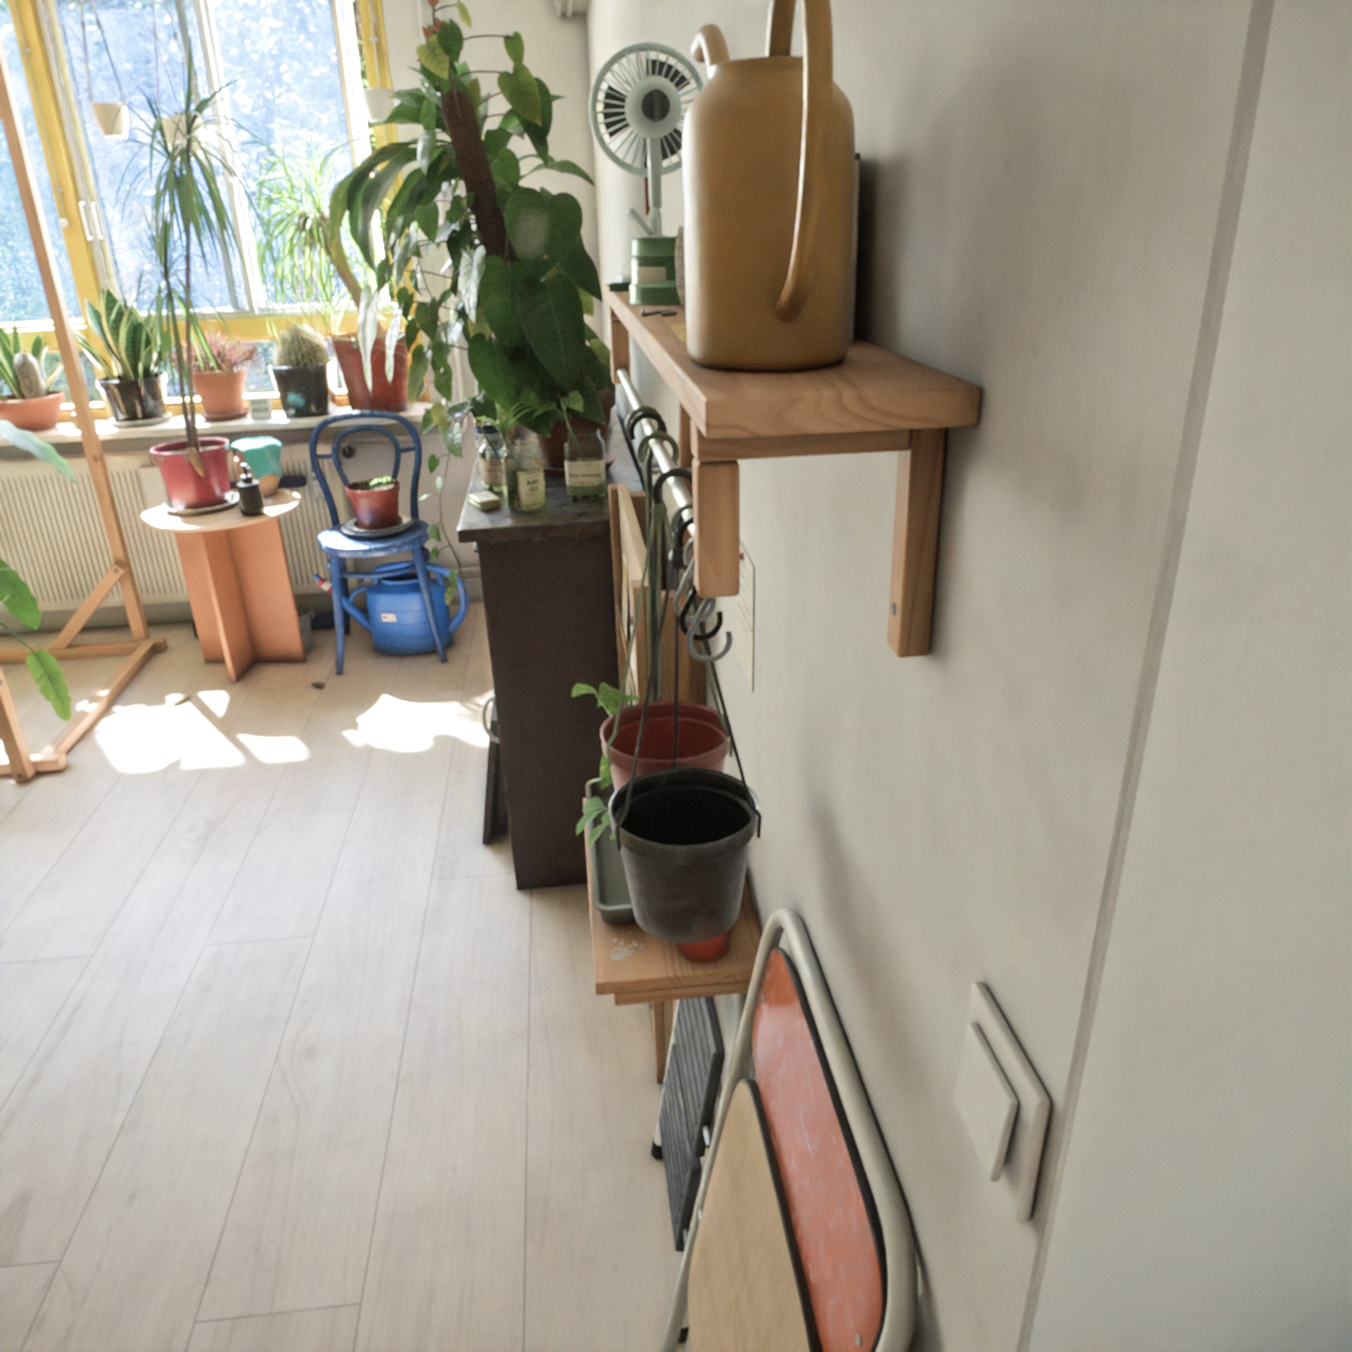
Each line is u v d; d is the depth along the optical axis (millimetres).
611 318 1168
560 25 3496
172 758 3111
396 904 2419
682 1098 1498
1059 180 379
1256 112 276
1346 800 380
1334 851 389
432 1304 1518
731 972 1147
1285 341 304
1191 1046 424
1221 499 323
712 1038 1325
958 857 540
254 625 3706
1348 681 357
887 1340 650
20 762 2973
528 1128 1813
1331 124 280
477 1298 1525
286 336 3667
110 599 3997
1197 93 294
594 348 2396
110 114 3319
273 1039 2026
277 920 2374
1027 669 440
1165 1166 454
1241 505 324
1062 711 410
